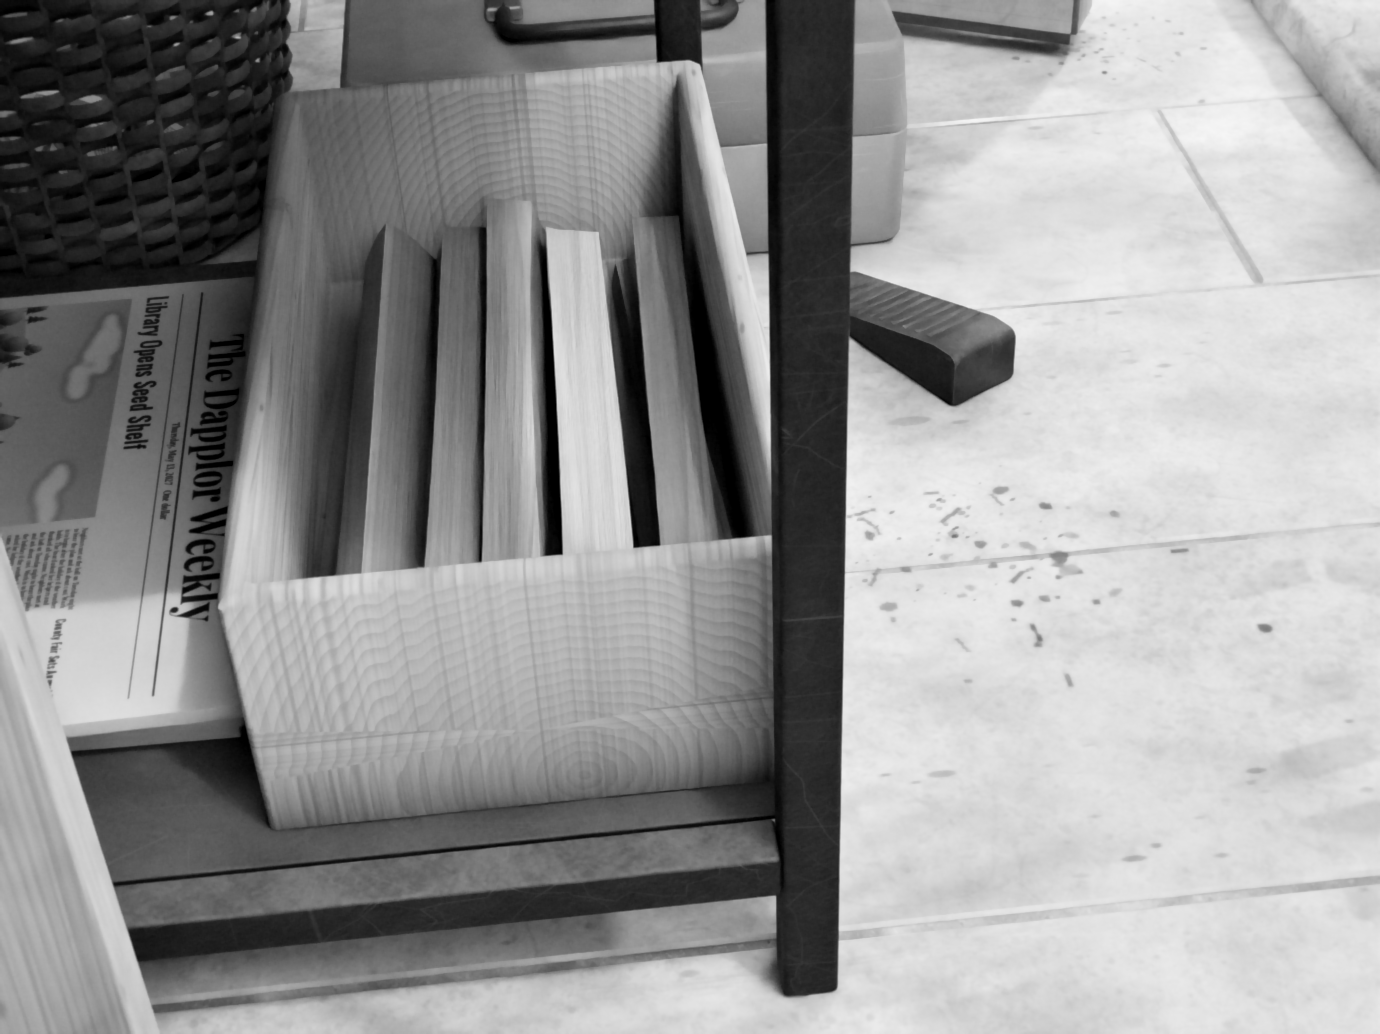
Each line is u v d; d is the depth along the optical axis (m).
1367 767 0.809
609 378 0.820
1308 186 1.163
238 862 0.690
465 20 1.095
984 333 1.003
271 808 0.693
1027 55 1.302
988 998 0.728
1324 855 0.774
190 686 0.724
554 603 0.649
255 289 0.780
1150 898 0.762
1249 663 0.857
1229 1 1.354
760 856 0.685
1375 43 1.221
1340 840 0.779
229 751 0.731
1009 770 0.814
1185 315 1.064
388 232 0.899
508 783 0.697
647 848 0.690
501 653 0.659
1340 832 0.783
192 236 1.118
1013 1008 0.724
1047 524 0.934
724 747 0.697
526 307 0.859
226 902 0.678
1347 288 1.078
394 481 0.776
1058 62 1.293
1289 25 1.287
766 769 0.706
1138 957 0.740
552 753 0.690
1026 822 0.792
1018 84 1.272
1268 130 1.215
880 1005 0.727
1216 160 1.189
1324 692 0.842
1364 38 1.227
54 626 0.753
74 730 0.714
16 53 0.999
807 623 0.618
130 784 0.720
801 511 0.590
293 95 0.900
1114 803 0.798
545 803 0.706
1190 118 1.230
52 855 0.506
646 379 0.818
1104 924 0.752
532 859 0.688
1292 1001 0.722
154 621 0.753
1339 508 0.936
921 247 1.125
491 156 0.925
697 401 0.808
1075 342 1.048
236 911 0.674
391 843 0.694
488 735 0.682
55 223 1.075
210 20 1.052
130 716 0.714
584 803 0.706
